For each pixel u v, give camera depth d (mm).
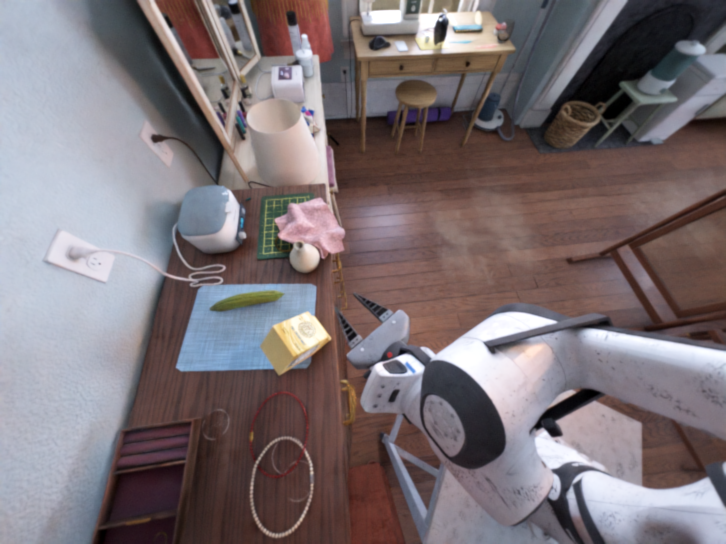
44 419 421
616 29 1783
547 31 1960
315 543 463
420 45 1574
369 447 1282
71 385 464
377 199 1980
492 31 1669
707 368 156
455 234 1853
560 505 392
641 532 298
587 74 2044
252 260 709
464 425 198
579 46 1814
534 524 470
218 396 562
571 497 382
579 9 1705
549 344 234
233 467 508
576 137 2151
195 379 576
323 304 658
